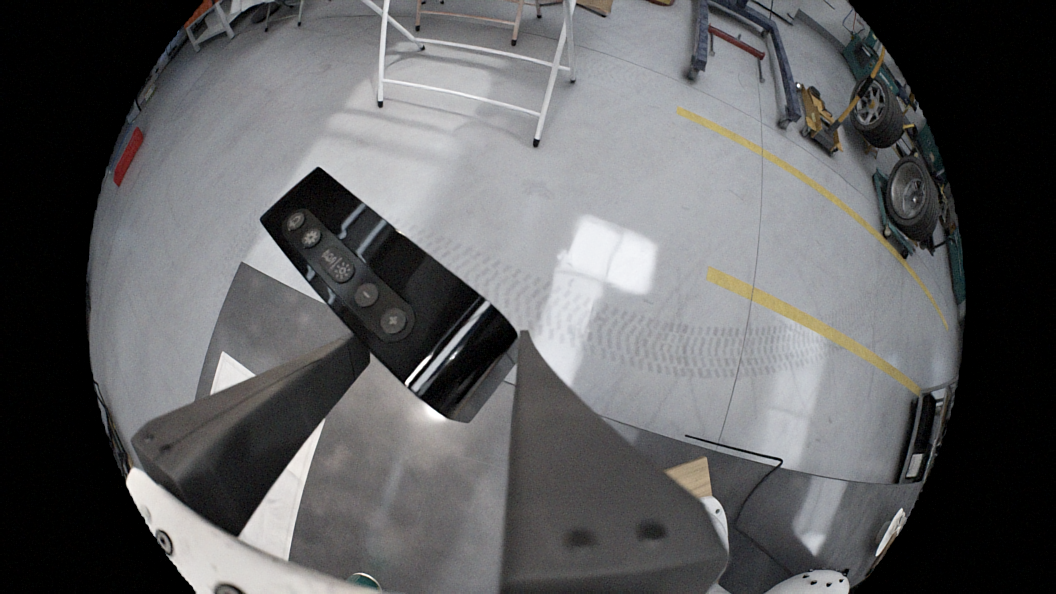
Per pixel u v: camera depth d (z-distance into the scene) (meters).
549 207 1.400
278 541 0.402
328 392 0.111
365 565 0.408
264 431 0.074
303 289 1.287
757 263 1.380
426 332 0.126
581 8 1.777
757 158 1.528
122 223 1.352
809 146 1.596
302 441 0.092
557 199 1.410
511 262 1.339
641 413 1.220
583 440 0.067
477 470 0.455
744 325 1.310
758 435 1.202
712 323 1.308
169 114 1.614
